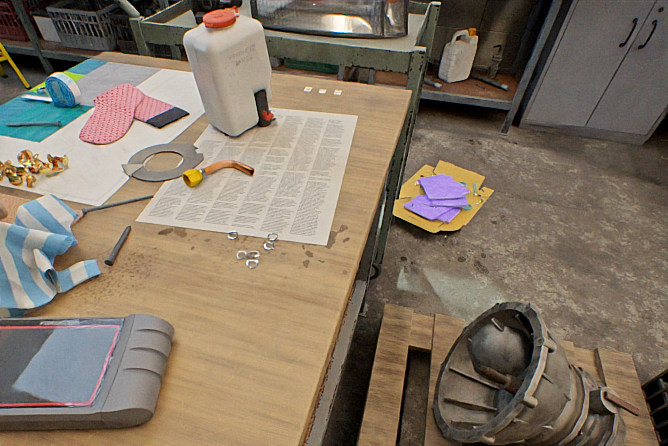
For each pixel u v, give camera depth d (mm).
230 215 583
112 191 620
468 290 1562
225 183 637
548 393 776
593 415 870
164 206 596
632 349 1390
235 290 488
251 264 518
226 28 619
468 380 1086
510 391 932
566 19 2003
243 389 401
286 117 793
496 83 2403
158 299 477
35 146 707
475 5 2406
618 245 1753
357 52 919
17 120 771
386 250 1708
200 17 1067
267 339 441
